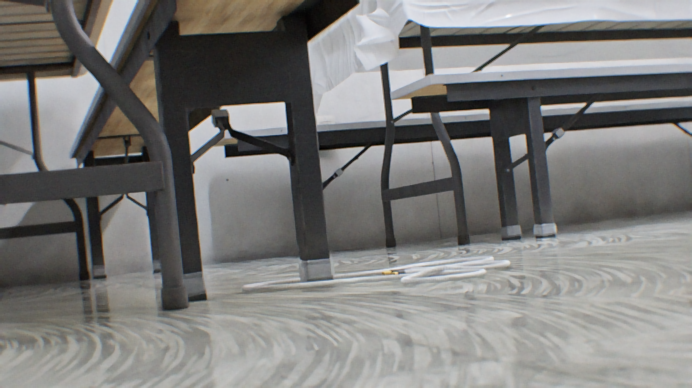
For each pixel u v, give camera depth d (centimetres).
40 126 353.9
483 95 260.7
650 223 296.4
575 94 297.2
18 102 351.9
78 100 358.6
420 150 398.2
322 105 386.9
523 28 358.9
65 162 355.9
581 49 384.2
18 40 289.8
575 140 420.2
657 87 278.2
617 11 300.7
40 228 323.5
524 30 365.7
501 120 280.4
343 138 352.6
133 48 168.1
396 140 384.5
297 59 154.1
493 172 407.5
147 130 132.1
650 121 420.6
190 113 260.3
